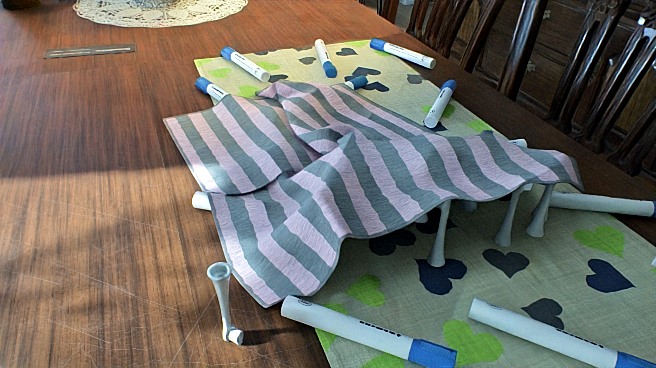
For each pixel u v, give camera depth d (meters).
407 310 0.423
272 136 0.625
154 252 0.478
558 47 2.028
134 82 0.798
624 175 0.602
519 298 0.436
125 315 0.415
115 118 0.697
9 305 0.422
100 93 0.762
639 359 0.371
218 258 0.472
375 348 0.385
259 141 0.632
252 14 1.108
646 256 0.484
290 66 0.861
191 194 0.555
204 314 0.417
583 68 0.909
